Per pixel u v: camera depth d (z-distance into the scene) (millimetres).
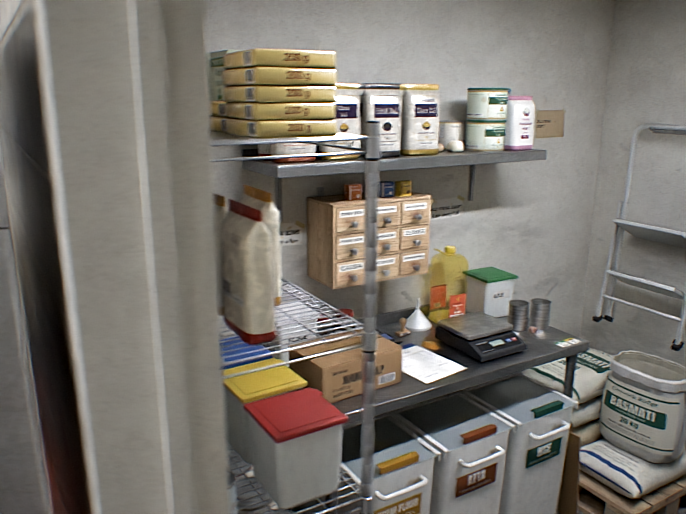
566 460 2680
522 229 3033
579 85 3014
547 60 2866
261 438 1370
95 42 579
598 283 3315
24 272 1620
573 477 2667
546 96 2915
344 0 2274
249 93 1138
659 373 2831
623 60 3015
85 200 607
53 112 575
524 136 2550
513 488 2418
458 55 2597
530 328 2588
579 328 3452
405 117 2262
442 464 2177
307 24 2221
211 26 2049
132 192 628
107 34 583
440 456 2174
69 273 627
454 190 2752
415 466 2085
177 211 657
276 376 1564
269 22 2148
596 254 3302
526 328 2627
